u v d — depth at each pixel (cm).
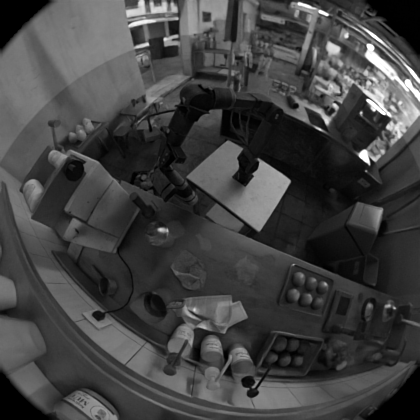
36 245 41.2
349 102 84.6
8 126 40.4
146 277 58.2
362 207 87.2
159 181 45.5
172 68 325.6
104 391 6.4
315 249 138.3
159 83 274.6
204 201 165.3
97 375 7.5
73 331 9.8
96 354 9.0
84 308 35.1
